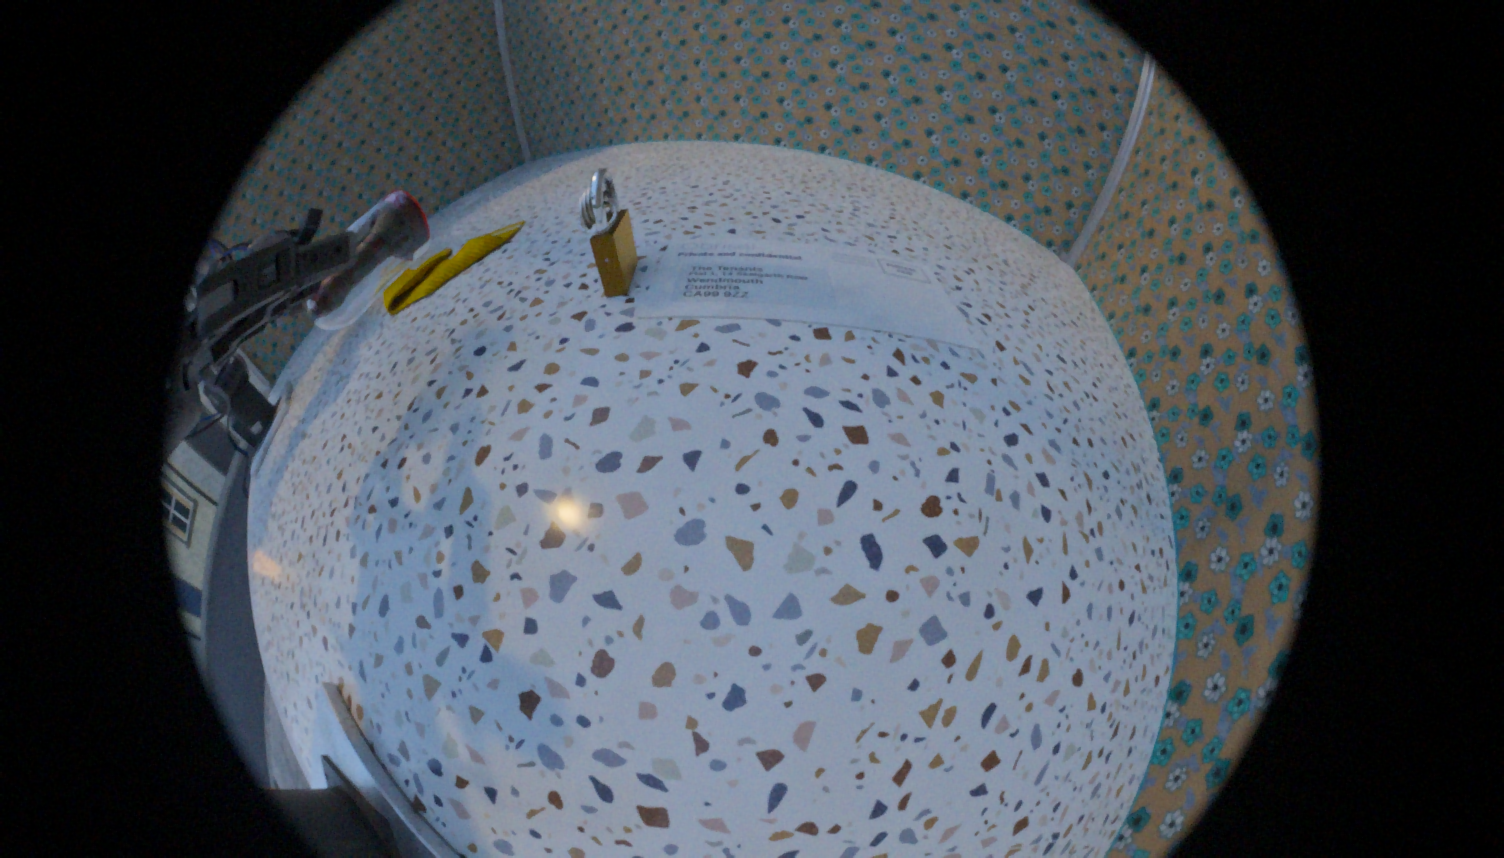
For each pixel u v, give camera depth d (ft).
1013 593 0.351
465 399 0.495
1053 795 0.174
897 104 1.002
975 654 0.317
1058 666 0.289
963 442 0.466
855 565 0.379
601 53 1.039
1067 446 0.474
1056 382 0.563
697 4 0.633
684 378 0.508
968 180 1.194
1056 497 0.421
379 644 0.271
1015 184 1.022
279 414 0.481
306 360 0.725
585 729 0.277
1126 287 0.658
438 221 1.403
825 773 0.261
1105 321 0.842
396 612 0.304
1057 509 0.410
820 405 0.488
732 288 0.620
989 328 0.628
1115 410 0.547
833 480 0.431
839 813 0.232
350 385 0.550
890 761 0.262
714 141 1.692
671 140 1.767
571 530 0.391
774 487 0.425
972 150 1.015
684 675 0.317
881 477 0.434
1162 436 0.478
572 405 0.483
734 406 0.484
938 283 0.694
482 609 0.331
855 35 0.670
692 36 0.900
